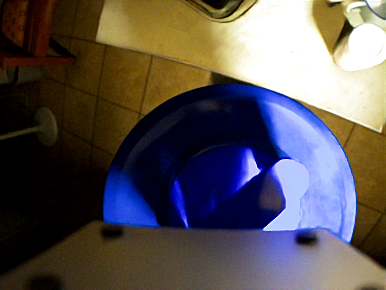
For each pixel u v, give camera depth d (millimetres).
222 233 64
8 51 1552
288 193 97
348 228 122
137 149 141
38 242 2601
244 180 131
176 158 138
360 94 433
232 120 139
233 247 54
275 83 506
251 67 519
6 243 2164
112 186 138
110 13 635
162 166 138
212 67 557
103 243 54
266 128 137
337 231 124
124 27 628
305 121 135
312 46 450
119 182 138
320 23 429
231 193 130
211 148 137
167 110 142
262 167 119
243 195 98
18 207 2815
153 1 571
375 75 408
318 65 456
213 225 97
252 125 138
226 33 520
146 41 611
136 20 606
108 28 651
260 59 506
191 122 141
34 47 1370
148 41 609
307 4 428
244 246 55
